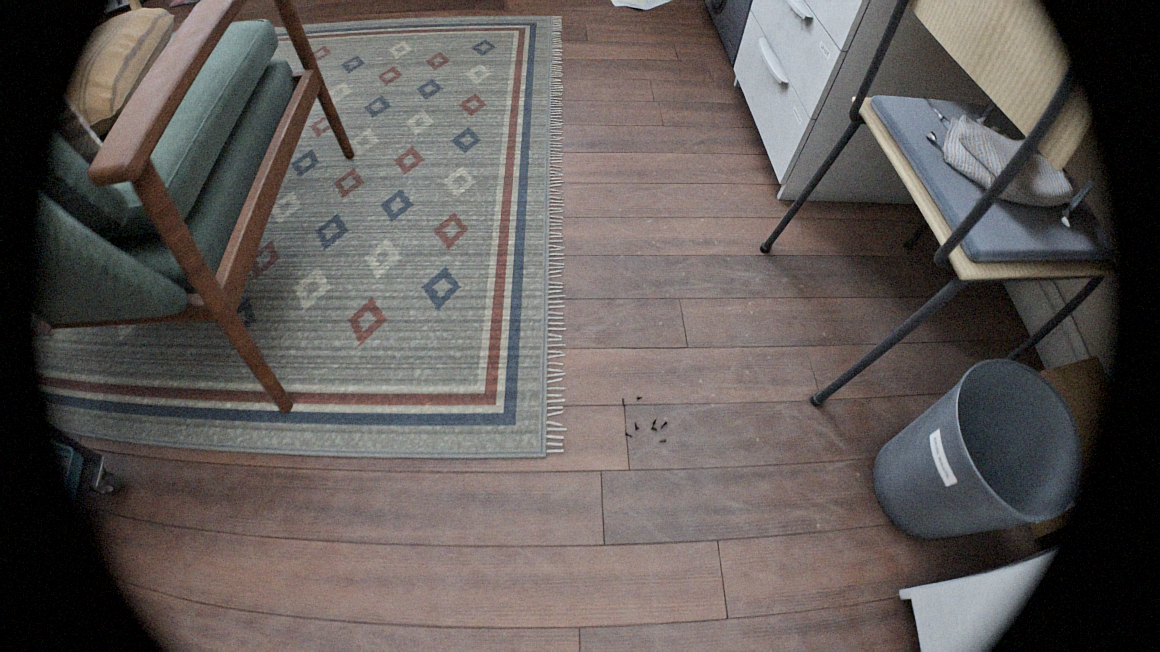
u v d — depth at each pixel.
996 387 0.741
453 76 1.593
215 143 0.812
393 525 0.821
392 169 1.327
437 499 0.850
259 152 0.958
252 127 0.936
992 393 0.754
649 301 1.102
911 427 0.798
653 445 0.916
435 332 1.038
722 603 0.763
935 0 0.581
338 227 1.202
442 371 0.987
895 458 0.807
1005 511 0.581
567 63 1.659
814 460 0.902
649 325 1.066
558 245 1.191
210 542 0.781
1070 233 0.633
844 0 0.906
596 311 1.084
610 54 1.701
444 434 0.913
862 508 0.849
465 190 1.285
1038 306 1.043
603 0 1.952
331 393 0.952
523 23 1.811
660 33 1.801
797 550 0.810
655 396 0.972
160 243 0.747
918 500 0.739
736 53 1.618
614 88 1.579
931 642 0.639
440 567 0.786
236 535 0.792
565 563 0.797
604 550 0.810
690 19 1.880
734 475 0.886
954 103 0.807
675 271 1.153
